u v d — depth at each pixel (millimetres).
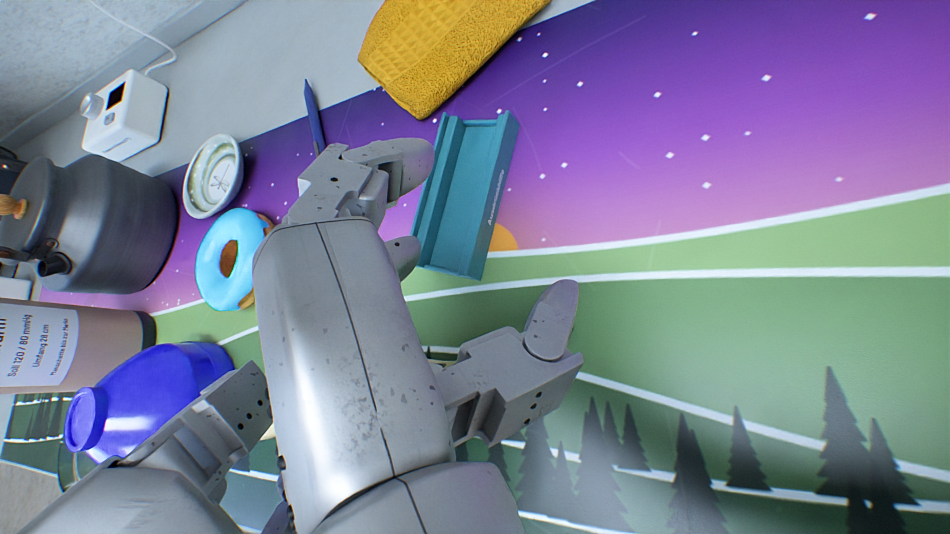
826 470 184
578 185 267
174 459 131
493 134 288
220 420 151
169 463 129
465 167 309
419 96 323
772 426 196
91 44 645
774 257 209
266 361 103
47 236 414
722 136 233
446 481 83
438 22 336
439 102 323
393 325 104
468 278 287
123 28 615
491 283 282
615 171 258
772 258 210
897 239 189
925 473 170
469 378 125
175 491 122
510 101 306
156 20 601
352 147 379
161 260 484
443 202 309
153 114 567
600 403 234
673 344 223
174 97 583
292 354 94
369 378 95
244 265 363
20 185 449
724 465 201
